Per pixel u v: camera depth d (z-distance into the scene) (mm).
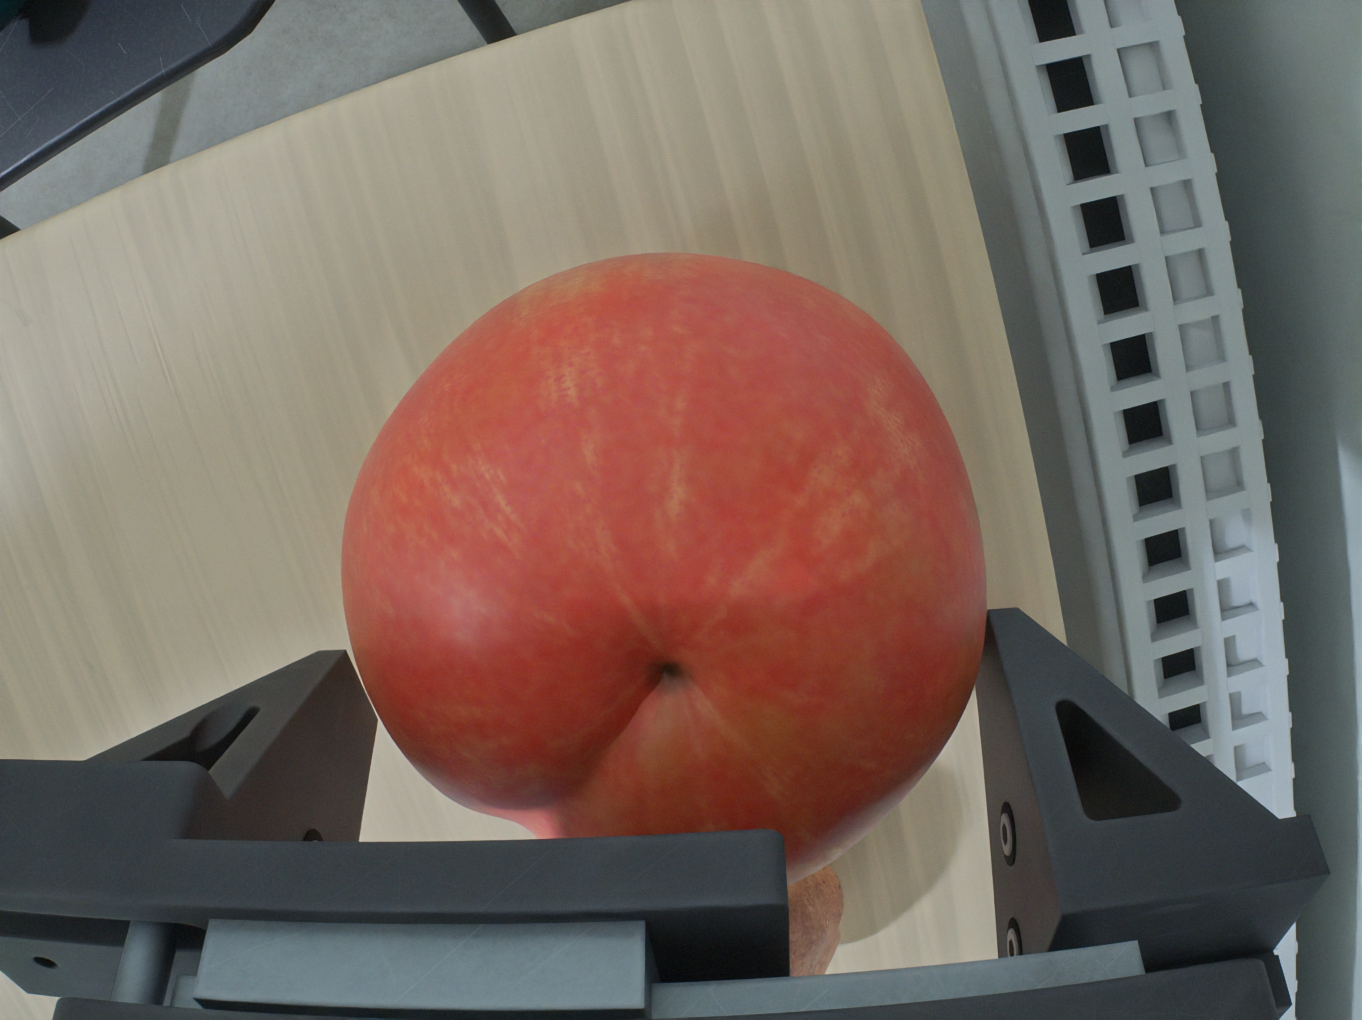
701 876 93
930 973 92
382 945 92
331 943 93
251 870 96
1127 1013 79
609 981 89
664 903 91
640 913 92
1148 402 219
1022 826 130
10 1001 230
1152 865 114
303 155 176
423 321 184
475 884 94
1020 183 212
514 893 93
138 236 180
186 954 101
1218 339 217
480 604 118
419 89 173
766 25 169
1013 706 133
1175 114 203
